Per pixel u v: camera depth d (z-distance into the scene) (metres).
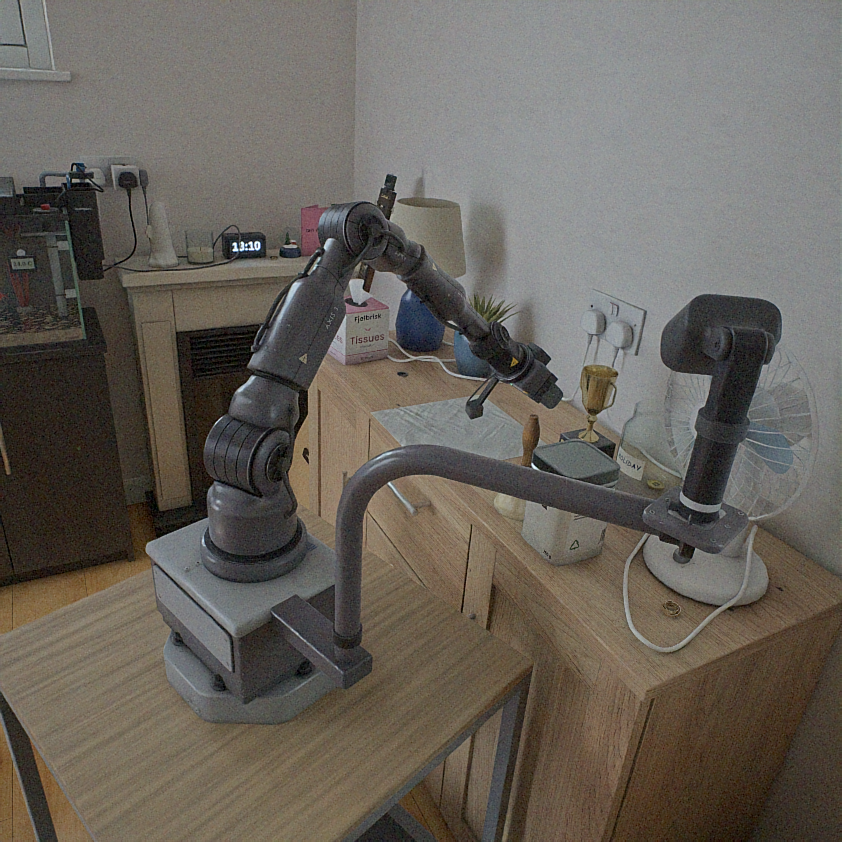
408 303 1.632
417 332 1.640
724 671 0.866
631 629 0.846
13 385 1.755
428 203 1.640
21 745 1.006
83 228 1.733
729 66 1.026
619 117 1.233
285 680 0.853
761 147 1.002
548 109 1.398
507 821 1.165
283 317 0.805
